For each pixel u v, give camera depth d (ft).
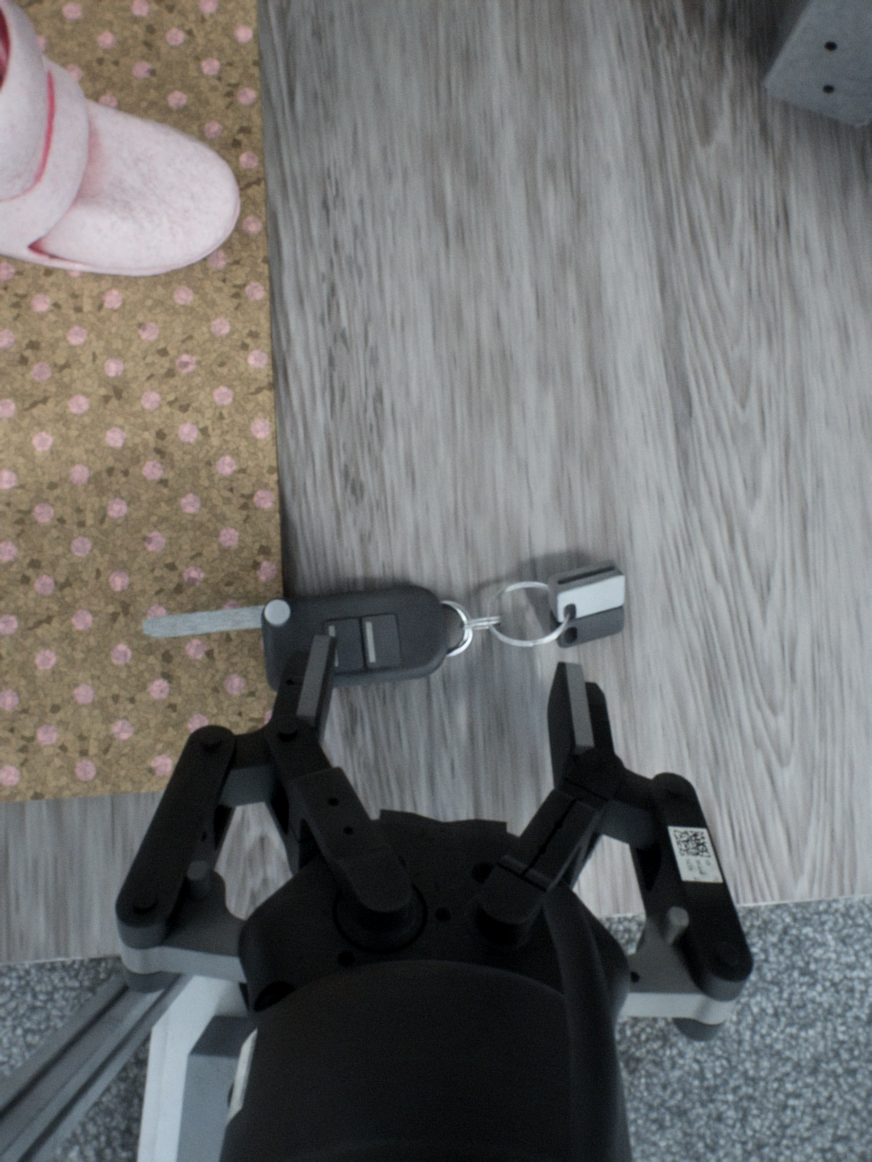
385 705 1.042
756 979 3.607
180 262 1.044
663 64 1.151
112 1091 3.488
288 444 1.076
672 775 0.802
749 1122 3.540
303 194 1.116
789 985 3.608
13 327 1.069
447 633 1.054
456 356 1.095
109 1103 3.482
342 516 1.067
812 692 1.058
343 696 1.042
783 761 1.047
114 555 1.039
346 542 1.064
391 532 1.067
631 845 0.812
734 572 1.072
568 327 1.104
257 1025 0.564
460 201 1.120
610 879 1.025
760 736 1.050
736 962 0.653
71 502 1.046
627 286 1.113
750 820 1.037
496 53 1.146
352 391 1.086
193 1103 2.725
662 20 1.159
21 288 1.075
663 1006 0.667
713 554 1.074
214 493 1.052
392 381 1.089
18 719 1.014
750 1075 3.562
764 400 1.100
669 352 1.104
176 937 0.645
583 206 1.124
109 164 0.991
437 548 1.066
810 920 3.642
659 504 1.080
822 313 1.116
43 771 1.008
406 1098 0.474
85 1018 2.326
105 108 0.984
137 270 1.052
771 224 1.128
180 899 0.651
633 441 1.089
